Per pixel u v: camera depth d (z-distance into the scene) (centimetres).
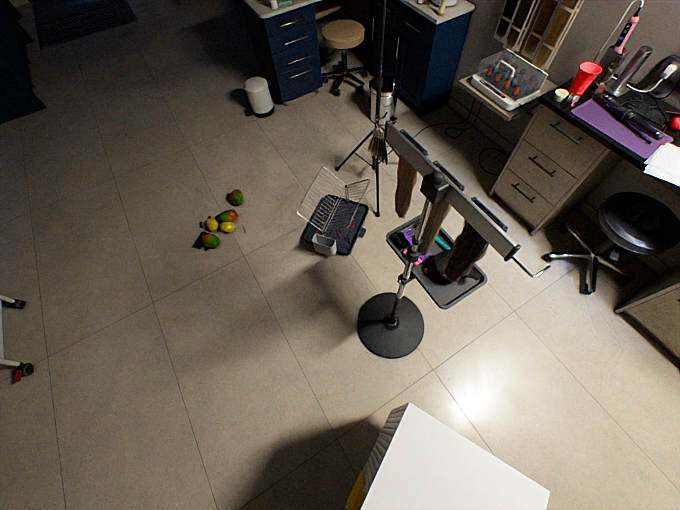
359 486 101.0
